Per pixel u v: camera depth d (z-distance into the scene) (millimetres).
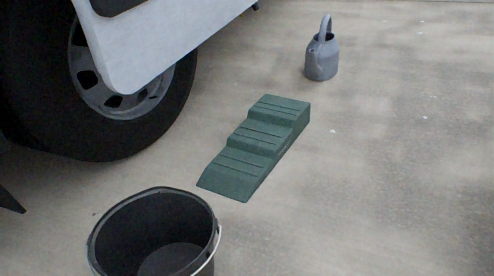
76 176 1130
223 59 1745
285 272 815
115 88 706
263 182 1048
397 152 1112
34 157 1224
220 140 1225
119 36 663
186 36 880
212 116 1348
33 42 727
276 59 1703
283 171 1079
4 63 709
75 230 957
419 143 1139
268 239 888
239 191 1004
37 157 1223
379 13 2084
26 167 1184
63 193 1073
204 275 727
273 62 1680
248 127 1154
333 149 1145
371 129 1215
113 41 654
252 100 1420
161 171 1119
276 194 1006
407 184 1003
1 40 694
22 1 698
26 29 712
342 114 1298
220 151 1177
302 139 1197
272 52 1769
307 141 1187
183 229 861
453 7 2063
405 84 1433
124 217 775
